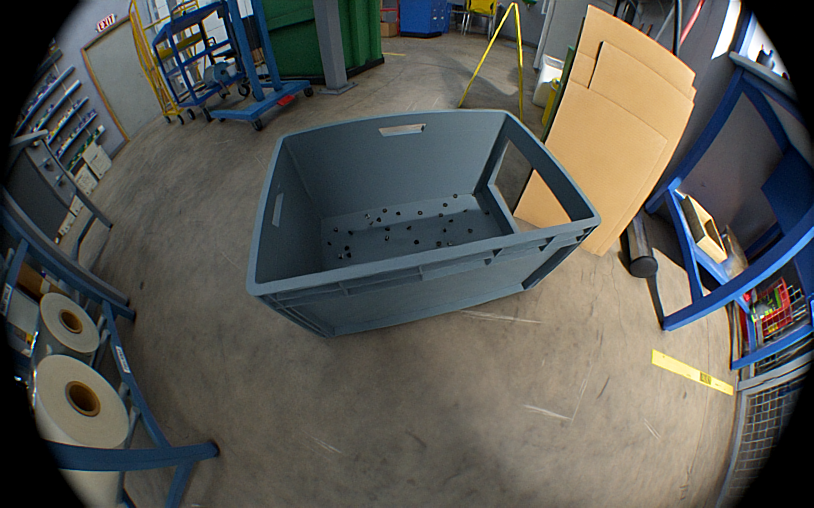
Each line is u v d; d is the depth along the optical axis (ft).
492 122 1.662
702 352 1.258
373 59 4.840
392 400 1.411
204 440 1.015
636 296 1.780
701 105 0.936
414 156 1.819
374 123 1.487
